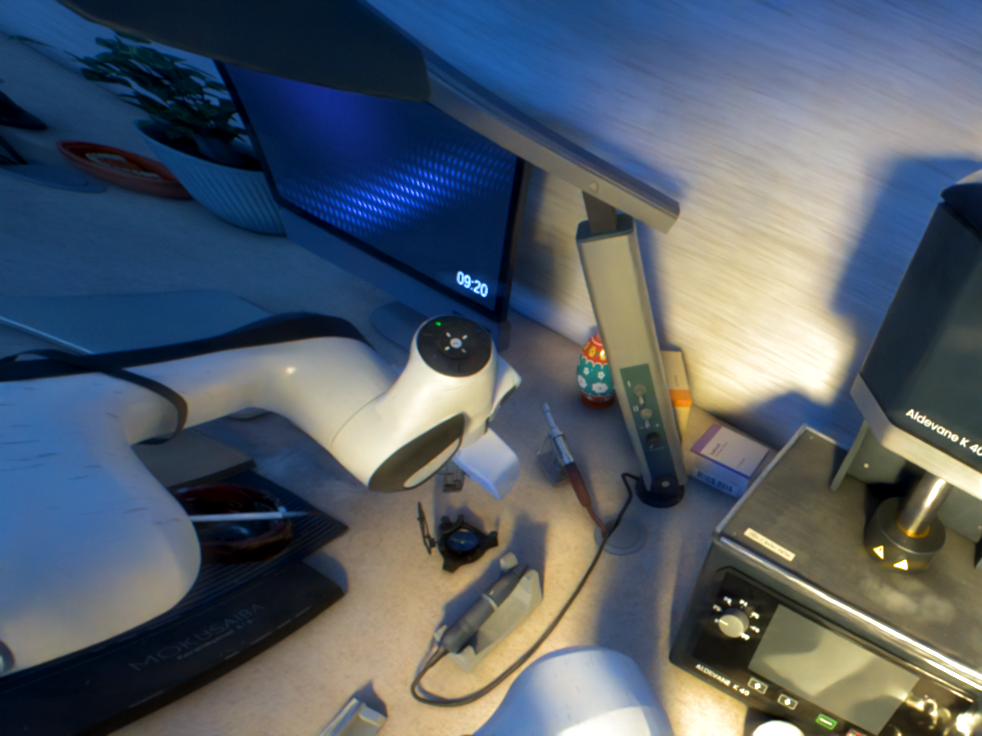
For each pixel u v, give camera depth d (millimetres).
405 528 749
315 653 599
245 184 946
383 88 301
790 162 818
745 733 776
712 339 1055
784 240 901
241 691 550
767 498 751
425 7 807
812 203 851
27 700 492
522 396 999
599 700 337
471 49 822
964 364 477
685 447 1073
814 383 1051
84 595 278
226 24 256
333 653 607
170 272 871
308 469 737
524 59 808
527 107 856
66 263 819
